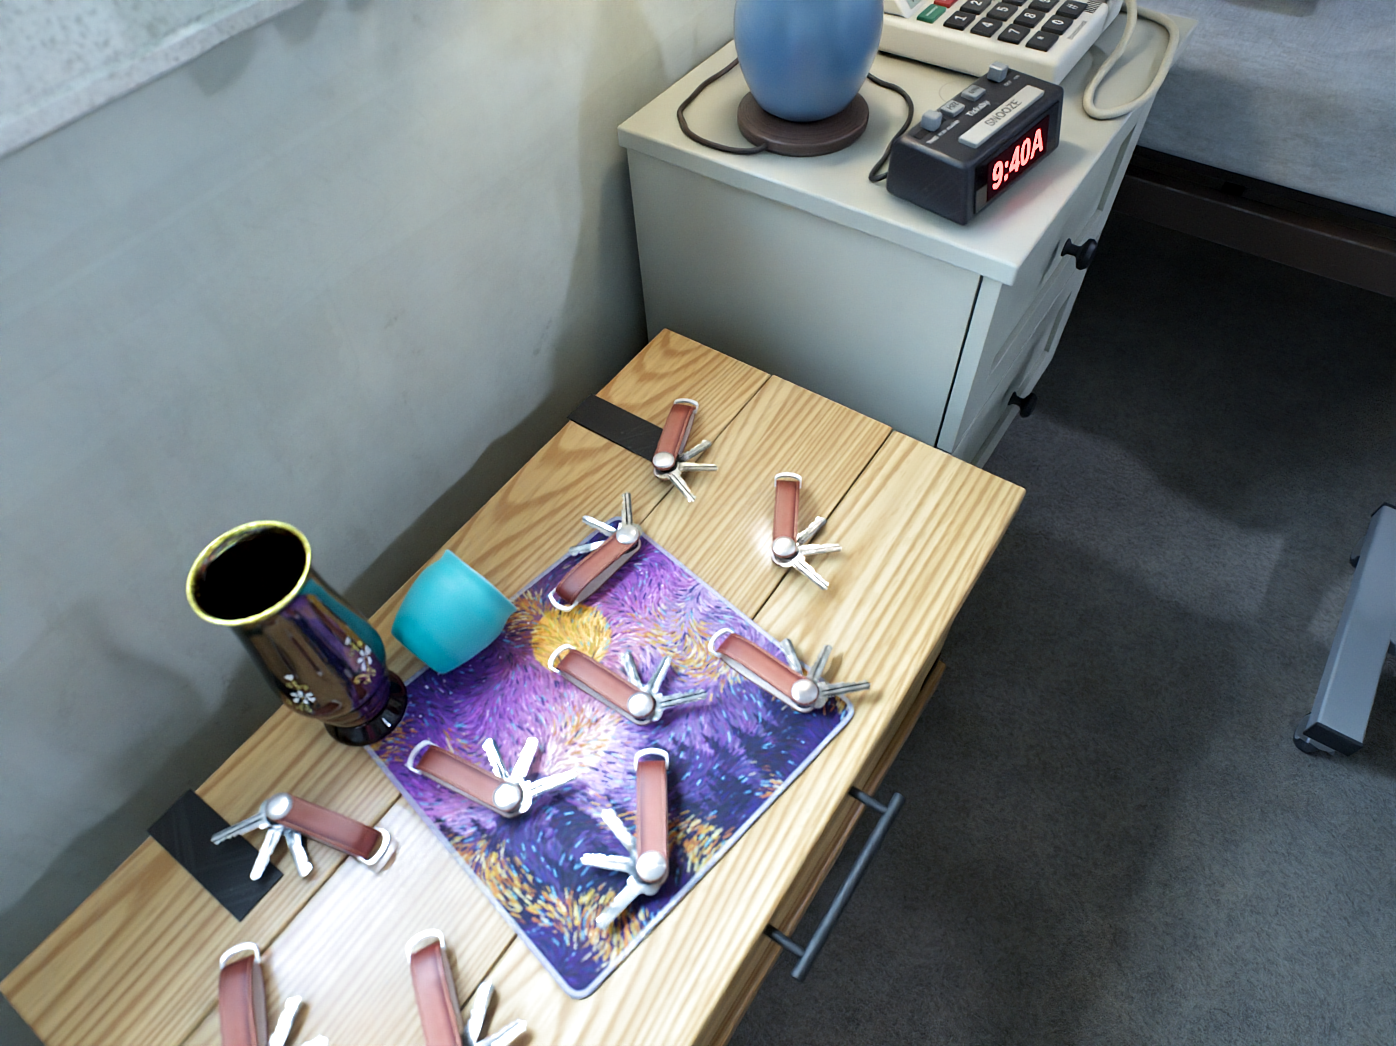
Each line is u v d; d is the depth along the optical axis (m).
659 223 0.940
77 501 0.593
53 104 0.463
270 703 0.849
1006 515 0.783
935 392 0.878
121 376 0.579
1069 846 1.051
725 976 0.574
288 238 0.637
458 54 0.688
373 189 0.680
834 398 0.975
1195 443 1.410
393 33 0.632
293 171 0.616
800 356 0.959
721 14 0.953
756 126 0.819
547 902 0.604
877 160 0.806
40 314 0.521
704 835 0.626
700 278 0.964
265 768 0.672
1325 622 1.211
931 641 0.712
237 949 0.584
